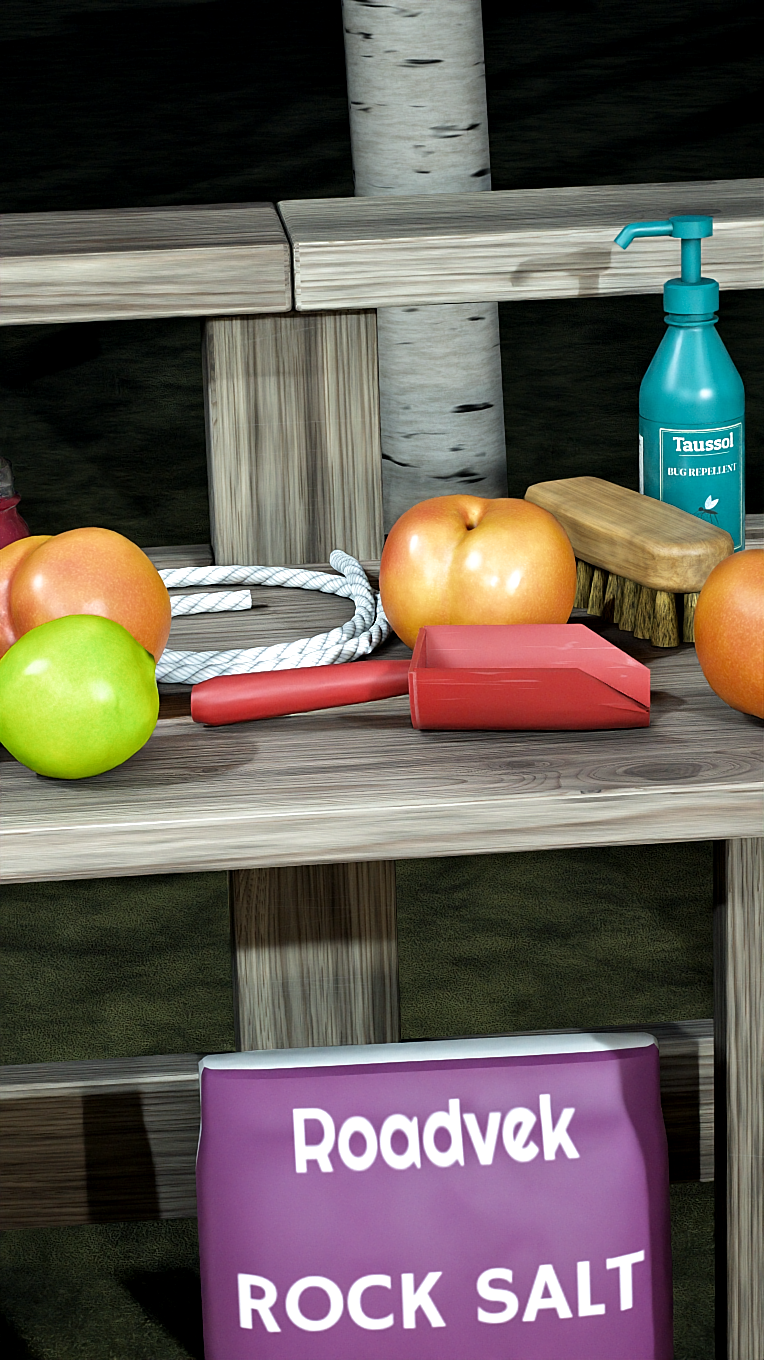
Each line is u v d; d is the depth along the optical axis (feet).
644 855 12.154
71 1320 8.946
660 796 4.652
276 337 5.867
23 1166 6.375
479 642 4.998
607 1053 5.487
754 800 4.665
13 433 18.884
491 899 11.785
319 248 5.753
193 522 16.880
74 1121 6.359
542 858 12.158
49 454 18.374
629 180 26.615
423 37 12.379
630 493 5.544
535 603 5.094
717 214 5.870
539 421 18.754
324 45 35.754
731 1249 6.108
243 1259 5.449
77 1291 9.101
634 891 11.815
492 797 4.640
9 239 5.858
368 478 5.955
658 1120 5.503
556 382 19.694
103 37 37.099
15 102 32.195
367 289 5.781
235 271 5.752
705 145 28.227
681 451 5.518
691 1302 8.932
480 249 5.779
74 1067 6.398
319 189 26.678
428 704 4.821
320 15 38.497
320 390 5.901
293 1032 6.245
